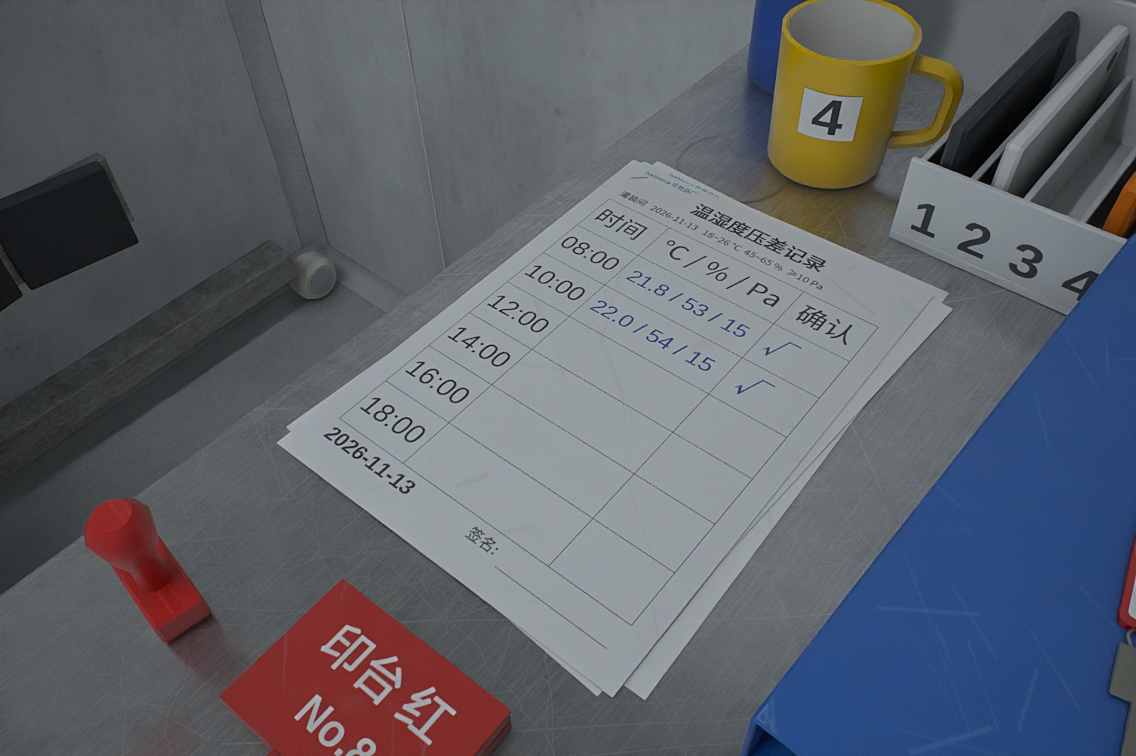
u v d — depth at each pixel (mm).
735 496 446
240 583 423
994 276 537
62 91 1253
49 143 1273
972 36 733
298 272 1619
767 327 518
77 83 1264
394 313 534
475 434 473
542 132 1136
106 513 370
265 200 1600
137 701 388
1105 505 356
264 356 1585
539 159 1171
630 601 411
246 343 1606
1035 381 397
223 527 442
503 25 1070
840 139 566
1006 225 514
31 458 1452
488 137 1212
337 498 452
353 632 388
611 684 386
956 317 524
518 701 385
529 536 433
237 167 1524
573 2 980
